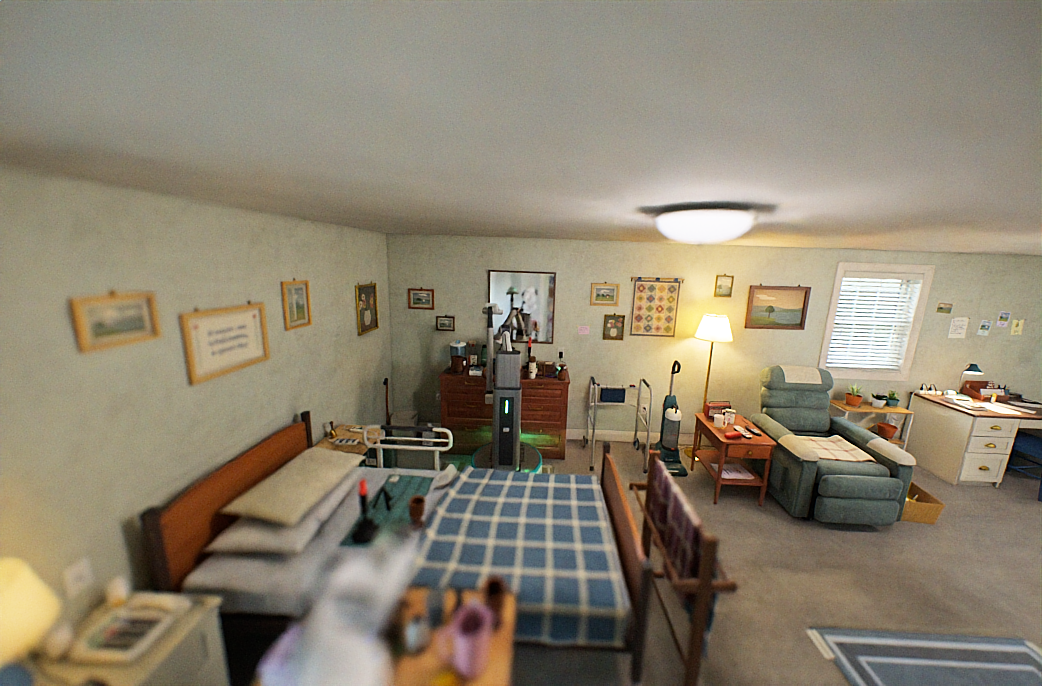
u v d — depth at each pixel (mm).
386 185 1151
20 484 1119
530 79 445
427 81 460
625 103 503
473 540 1765
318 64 428
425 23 346
